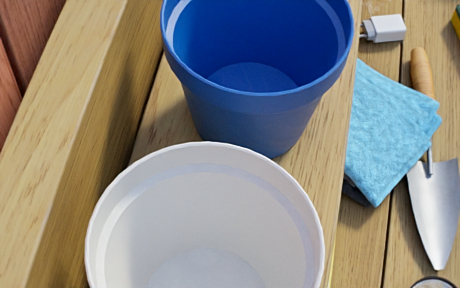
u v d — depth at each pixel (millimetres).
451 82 915
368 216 807
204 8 422
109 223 329
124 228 341
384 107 831
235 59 467
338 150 445
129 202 336
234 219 373
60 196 321
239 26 446
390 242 789
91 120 352
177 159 339
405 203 816
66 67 351
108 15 371
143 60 446
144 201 345
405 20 973
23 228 303
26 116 335
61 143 327
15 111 435
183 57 419
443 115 886
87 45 359
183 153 336
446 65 931
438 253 770
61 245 335
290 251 344
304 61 444
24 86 444
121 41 382
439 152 855
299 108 378
